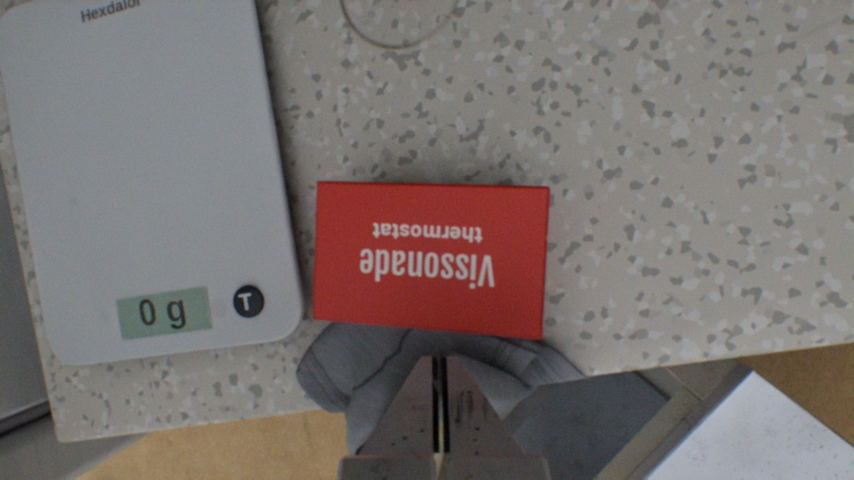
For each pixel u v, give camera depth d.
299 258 0.254
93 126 0.255
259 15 0.252
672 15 0.213
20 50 0.262
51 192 0.262
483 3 0.229
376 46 0.240
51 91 0.259
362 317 0.184
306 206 0.252
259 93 0.235
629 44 0.217
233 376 0.265
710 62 0.210
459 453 0.123
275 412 0.261
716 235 0.213
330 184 0.185
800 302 0.207
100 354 0.261
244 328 0.242
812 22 0.202
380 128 0.242
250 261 0.240
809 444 0.294
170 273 0.249
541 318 0.171
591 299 0.225
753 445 0.301
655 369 0.835
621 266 0.222
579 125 0.222
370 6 0.240
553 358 0.223
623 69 0.218
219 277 0.244
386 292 0.183
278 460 1.235
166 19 0.243
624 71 0.218
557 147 0.225
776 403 0.297
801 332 0.208
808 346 0.208
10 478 0.283
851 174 0.201
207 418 0.269
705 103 0.211
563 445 0.775
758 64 0.207
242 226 0.240
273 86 0.252
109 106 0.252
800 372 0.985
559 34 0.222
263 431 1.240
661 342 0.220
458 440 0.126
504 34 0.227
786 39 0.204
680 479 0.310
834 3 0.200
